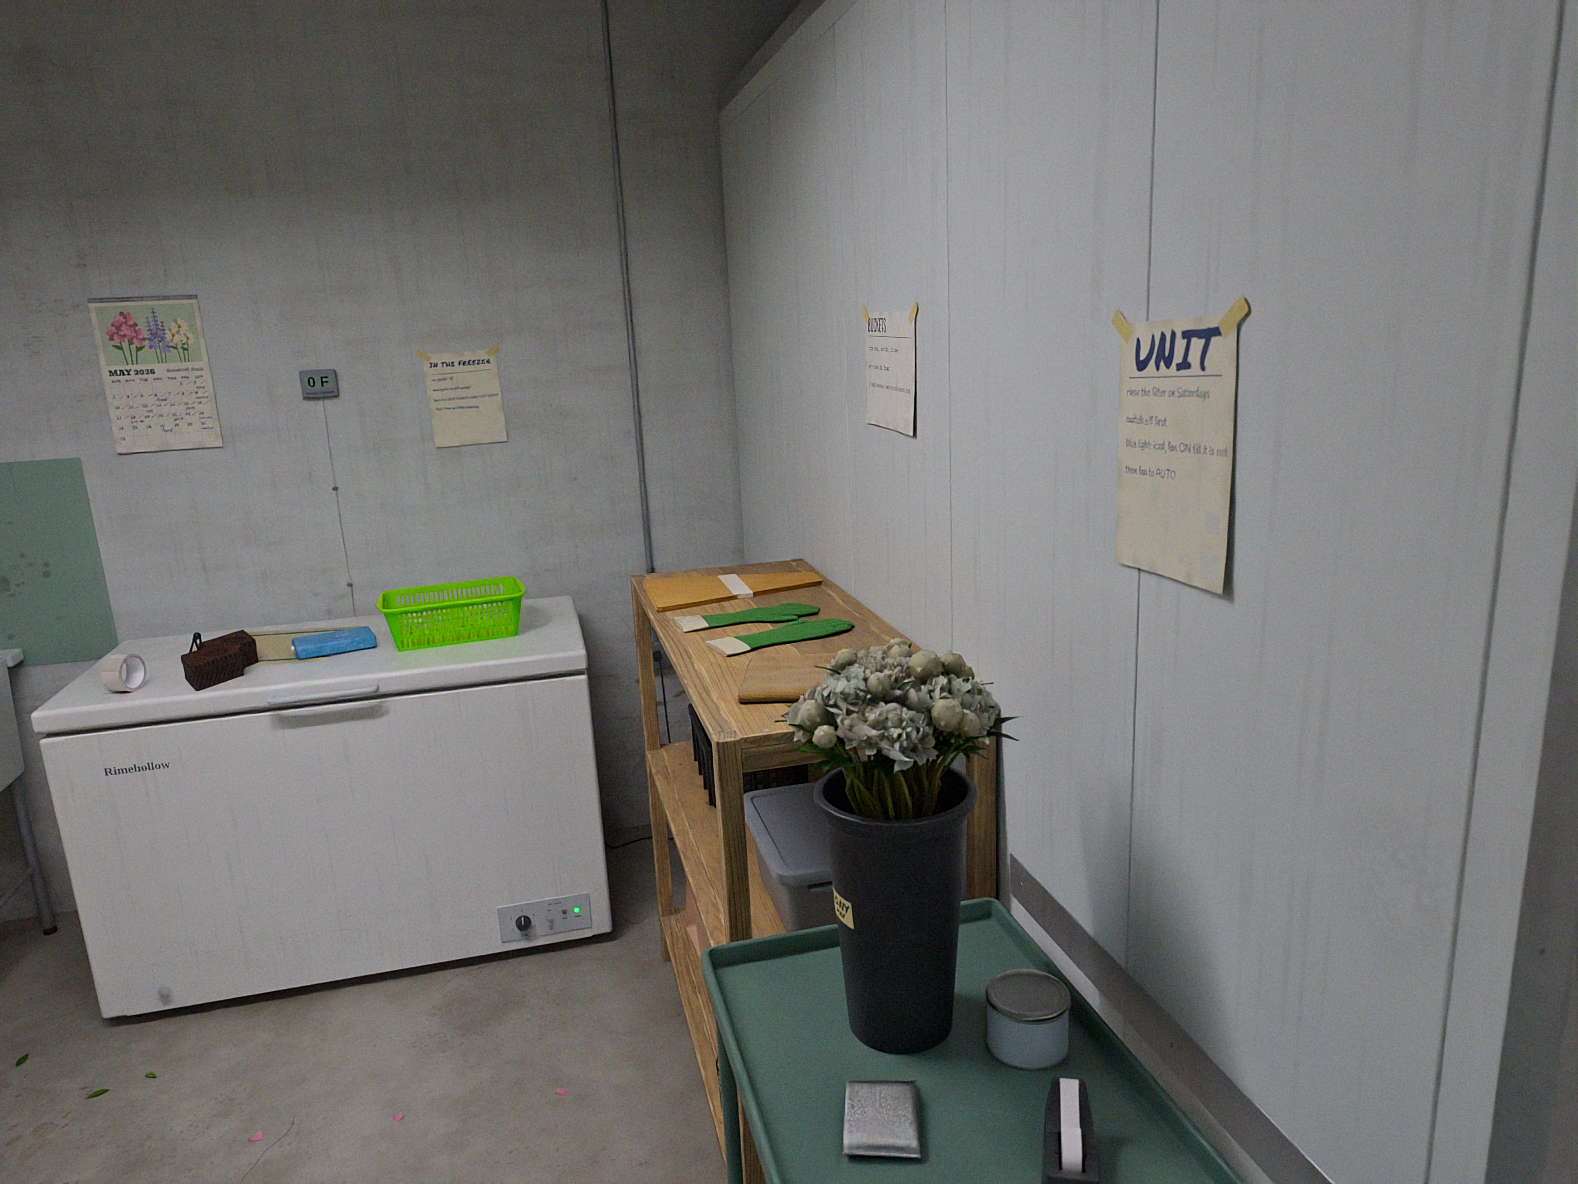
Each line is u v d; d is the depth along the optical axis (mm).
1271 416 1032
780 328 2846
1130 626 1317
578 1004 2807
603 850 3006
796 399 2762
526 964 2997
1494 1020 855
